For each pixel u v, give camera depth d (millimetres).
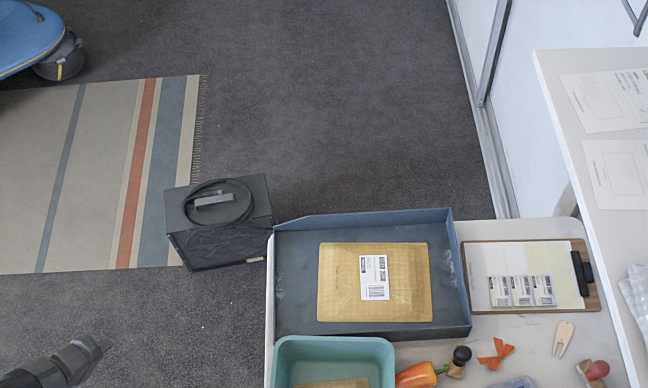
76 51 2454
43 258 2063
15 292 1995
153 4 2835
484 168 2192
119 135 2366
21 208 2189
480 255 1175
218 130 2359
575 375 1033
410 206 2115
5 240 2112
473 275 1151
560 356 1051
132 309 1942
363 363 1063
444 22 2655
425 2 2740
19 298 1982
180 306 1941
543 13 1646
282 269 1174
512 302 1115
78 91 2521
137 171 2259
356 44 2599
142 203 2175
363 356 1048
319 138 2310
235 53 2605
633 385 571
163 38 2689
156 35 2703
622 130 739
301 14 2732
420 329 1033
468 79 2445
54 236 2112
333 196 2155
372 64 2524
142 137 2354
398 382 1013
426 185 2162
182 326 1901
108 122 2409
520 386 1011
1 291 2000
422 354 1072
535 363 1050
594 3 1310
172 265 2024
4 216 2172
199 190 1834
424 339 1080
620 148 723
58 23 2378
